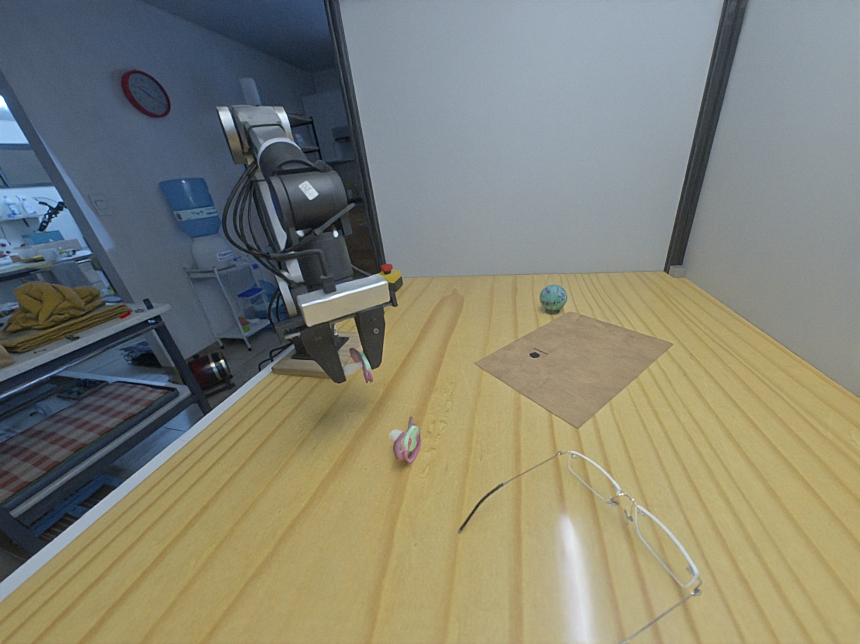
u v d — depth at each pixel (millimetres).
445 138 853
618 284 811
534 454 370
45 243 3885
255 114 413
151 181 2030
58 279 2789
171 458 431
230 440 450
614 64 695
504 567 269
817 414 374
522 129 797
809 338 456
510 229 918
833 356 421
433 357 592
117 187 1857
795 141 482
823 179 437
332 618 251
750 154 577
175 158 2170
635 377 471
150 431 1243
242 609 263
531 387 479
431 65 786
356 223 3630
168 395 1364
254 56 2795
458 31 741
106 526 347
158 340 2086
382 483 358
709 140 689
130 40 1902
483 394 479
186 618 261
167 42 2103
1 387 886
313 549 301
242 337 2383
